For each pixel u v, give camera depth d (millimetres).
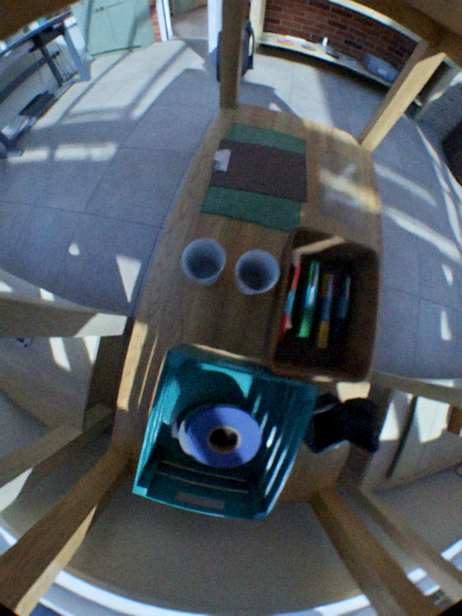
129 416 452
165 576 135
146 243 829
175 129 999
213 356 433
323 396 470
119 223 848
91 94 1138
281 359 497
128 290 781
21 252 799
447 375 717
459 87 709
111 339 732
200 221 587
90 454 486
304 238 496
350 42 1065
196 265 529
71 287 772
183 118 1026
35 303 282
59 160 947
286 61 1329
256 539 291
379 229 611
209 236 577
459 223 971
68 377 490
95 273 791
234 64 520
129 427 443
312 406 335
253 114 718
